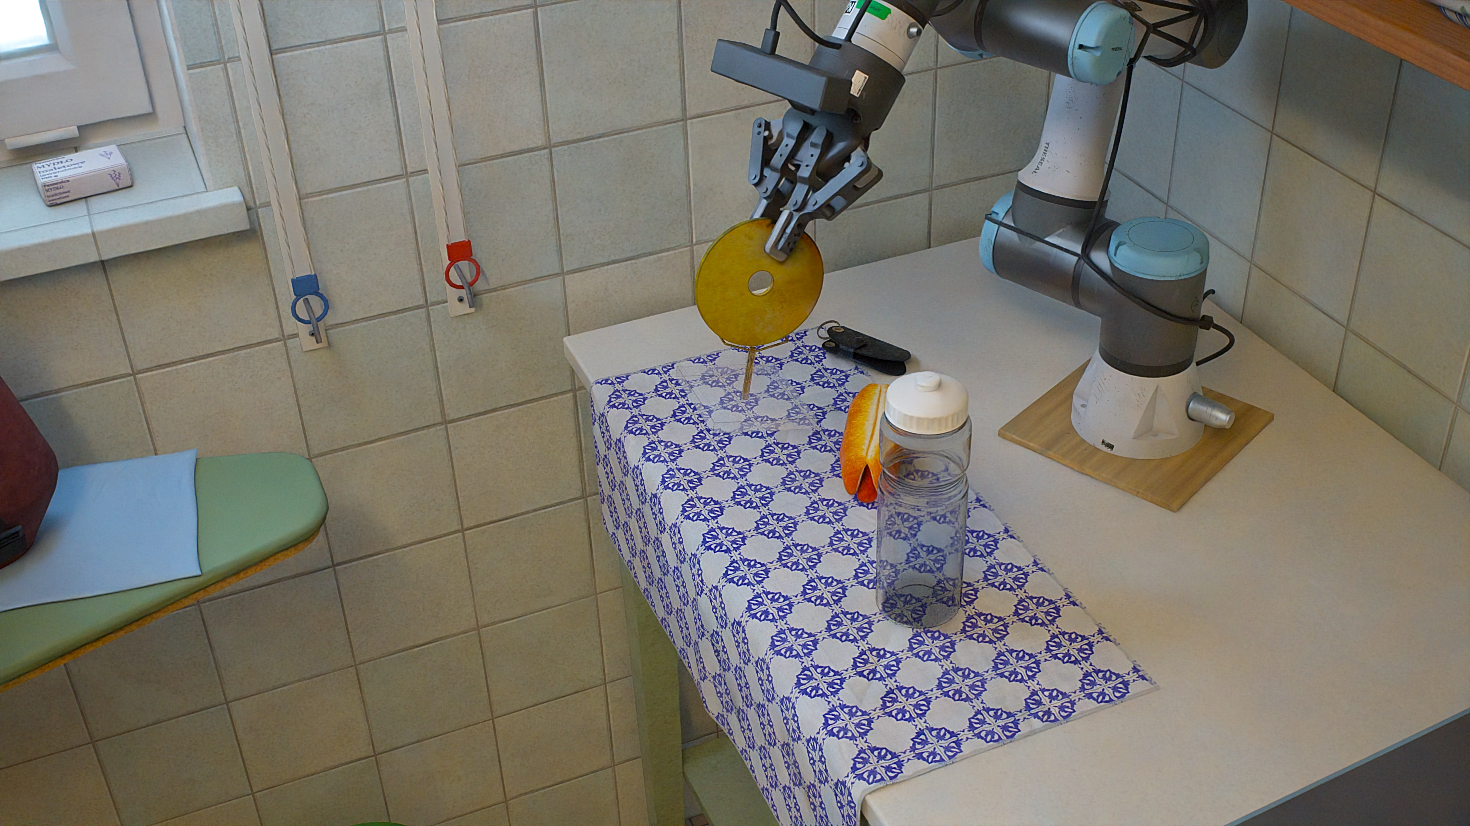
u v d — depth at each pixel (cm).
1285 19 161.9
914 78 184.4
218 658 187.2
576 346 177.9
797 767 135.4
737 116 177.8
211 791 196.8
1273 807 120.1
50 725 182.8
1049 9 128.1
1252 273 176.8
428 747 207.0
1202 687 131.3
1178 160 184.2
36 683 179.3
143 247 155.3
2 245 150.4
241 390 171.0
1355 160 157.6
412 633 196.6
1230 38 142.4
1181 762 124.7
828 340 176.2
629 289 183.7
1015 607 139.9
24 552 144.3
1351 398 166.7
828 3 175.1
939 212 195.6
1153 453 155.2
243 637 187.1
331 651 193.1
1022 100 191.9
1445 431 155.2
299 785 201.8
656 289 185.2
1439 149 147.1
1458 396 152.5
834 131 128.2
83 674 181.1
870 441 152.3
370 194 165.5
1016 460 157.8
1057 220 154.1
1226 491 152.6
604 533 200.5
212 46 151.7
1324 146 161.2
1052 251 154.3
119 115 166.4
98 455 168.3
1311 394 165.5
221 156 157.4
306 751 199.5
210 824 199.4
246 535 145.9
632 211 178.7
